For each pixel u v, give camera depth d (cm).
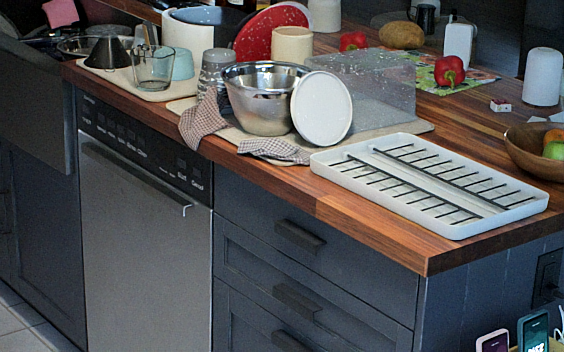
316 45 302.9
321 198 212.9
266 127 235.1
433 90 272.4
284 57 259.5
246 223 237.8
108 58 274.5
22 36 358.8
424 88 273.3
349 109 237.8
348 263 214.6
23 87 297.4
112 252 289.0
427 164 229.7
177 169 253.7
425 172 222.6
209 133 238.2
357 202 212.1
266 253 234.9
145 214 270.4
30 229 328.3
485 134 248.4
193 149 240.1
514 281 215.1
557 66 262.2
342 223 208.7
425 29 456.7
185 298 265.8
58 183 305.6
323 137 233.8
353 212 208.0
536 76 263.2
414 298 202.5
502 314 216.7
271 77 246.0
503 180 220.6
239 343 253.9
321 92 233.2
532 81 264.2
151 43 276.5
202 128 239.3
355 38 285.7
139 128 262.3
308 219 220.7
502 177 220.6
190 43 275.4
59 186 305.6
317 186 217.8
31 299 339.1
